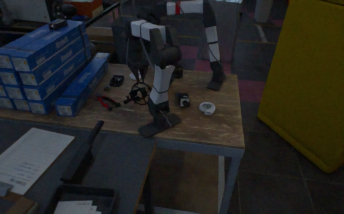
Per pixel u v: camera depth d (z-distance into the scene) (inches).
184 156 68.92
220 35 131.12
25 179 32.72
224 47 133.94
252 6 252.62
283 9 245.06
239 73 127.74
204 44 137.05
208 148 40.84
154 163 66.56
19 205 28.35
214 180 62.40
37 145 37.96
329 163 72.15
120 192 31.60
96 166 35.02
